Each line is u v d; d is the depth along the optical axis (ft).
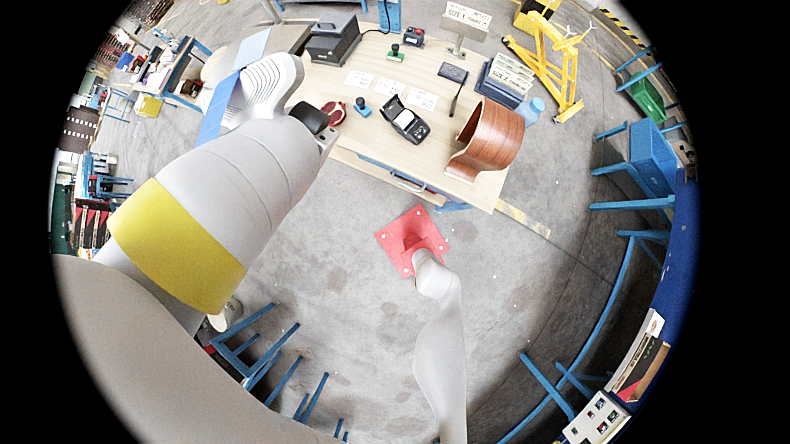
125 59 6.382
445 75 1.787
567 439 1.122
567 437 1.093
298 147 0.366
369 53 1.926
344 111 1.813
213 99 0.280
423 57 1.847
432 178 1.860
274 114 0.352
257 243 0.255
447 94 1.824
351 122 1.955
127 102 5.751
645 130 1.651
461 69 1.751
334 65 1.953
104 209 2.902
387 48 1.898
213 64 2.764
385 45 1.900
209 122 0.265
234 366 2.369
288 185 0.342
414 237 3.526
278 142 0.321
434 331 0.936
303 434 0.174
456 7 1.162
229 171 0.213
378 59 1.913
